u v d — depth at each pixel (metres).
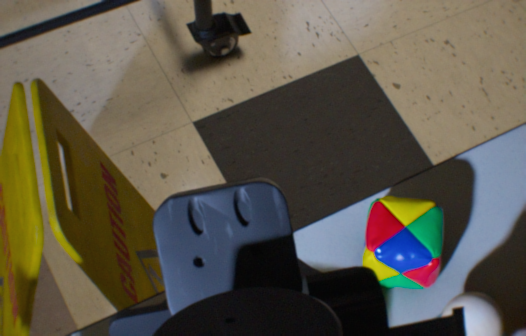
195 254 0.439
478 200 1.114
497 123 2.058
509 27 2.167
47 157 1.303
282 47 2.150
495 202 1.112
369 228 1.040
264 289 0.411
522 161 1.135
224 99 2.093
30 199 1.277
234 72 2.123
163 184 2.006
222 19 2.089
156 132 2.060
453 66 2.123
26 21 2.193
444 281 1.071
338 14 2.187
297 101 2.088
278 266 0.440
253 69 2.126
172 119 2.073
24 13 2.203
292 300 0.403
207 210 0.439
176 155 2.035
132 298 1.435
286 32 2.168
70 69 2.133
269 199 0.439
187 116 2.076
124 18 2.191
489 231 1.096
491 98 2.085
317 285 0.513
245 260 0.440
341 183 2.001
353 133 2.052
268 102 2.088
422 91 2.095
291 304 0.401
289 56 2.139
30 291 1.325
